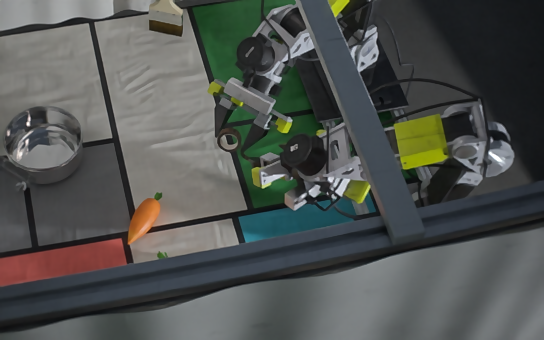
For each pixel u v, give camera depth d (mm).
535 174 2994
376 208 1893
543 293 1188
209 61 2122
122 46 2141
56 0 2126
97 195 1889
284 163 1542
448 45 3337
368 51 1957
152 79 2083
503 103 3178
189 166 1942
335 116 2003
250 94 1739
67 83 2068
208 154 1963
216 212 1875
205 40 2161
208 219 1864
